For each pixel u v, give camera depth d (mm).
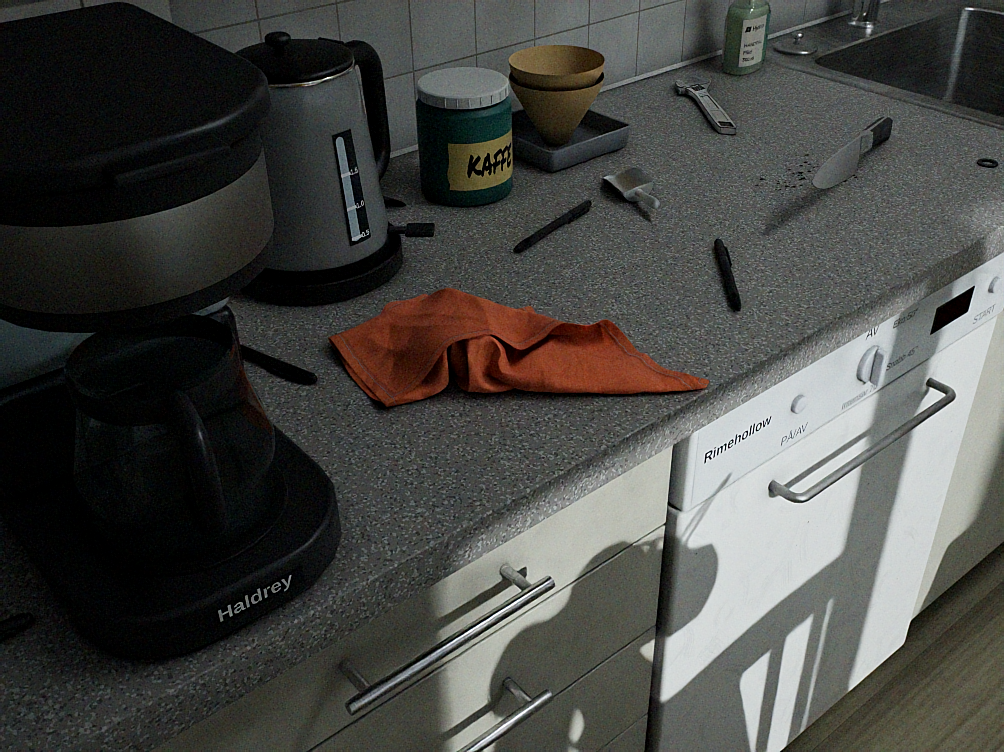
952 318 1246
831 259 1109
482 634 922
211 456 601
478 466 832
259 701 771
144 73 592
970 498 1627
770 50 1689
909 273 1082
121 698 650
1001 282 1281
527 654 984
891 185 1261
